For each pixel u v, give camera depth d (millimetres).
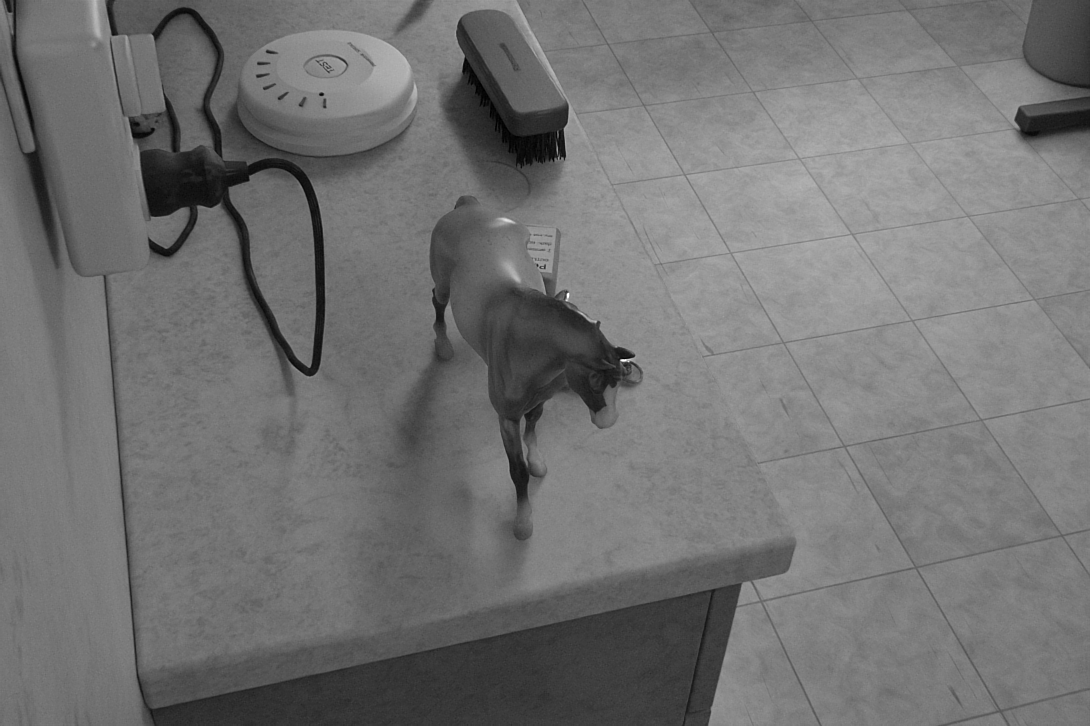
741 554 729
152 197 604
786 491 1944
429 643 703
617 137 2557
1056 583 1847
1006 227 2412
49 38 524
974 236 2389
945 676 1732
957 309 2246
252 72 981
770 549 733
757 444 2007
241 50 1060
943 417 2065
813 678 1721
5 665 343
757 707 1687
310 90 961
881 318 2221
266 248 890
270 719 732
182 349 818
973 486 1967
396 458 764
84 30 528
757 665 1731
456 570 710
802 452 1999
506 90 956
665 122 2600
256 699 715
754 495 756
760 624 1776
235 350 820
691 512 745
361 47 1005
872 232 2384
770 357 2143
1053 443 2036
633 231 921
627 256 901
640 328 851
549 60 2739
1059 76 2752
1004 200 2469
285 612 686
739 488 759
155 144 966
